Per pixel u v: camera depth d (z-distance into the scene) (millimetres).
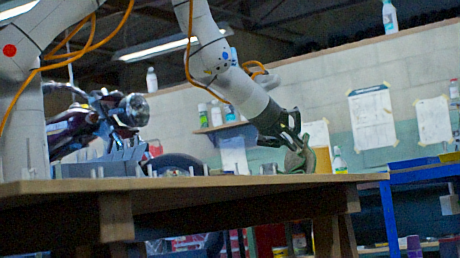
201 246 4033
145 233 2148
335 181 1784
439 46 5519
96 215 1152
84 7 1631
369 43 5769
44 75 10803
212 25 1750
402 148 5623
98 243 1150
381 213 5684
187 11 1729
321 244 1868
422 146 5553
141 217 2156
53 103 10812
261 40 9945
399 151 5633
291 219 1937
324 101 5927
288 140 1950
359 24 10255
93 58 11277
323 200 1898
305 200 1921
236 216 2012
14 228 1230
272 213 1963
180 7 1732
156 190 1273
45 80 9073
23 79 1642
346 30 10319
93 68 11676
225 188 1473
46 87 4259
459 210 3828
